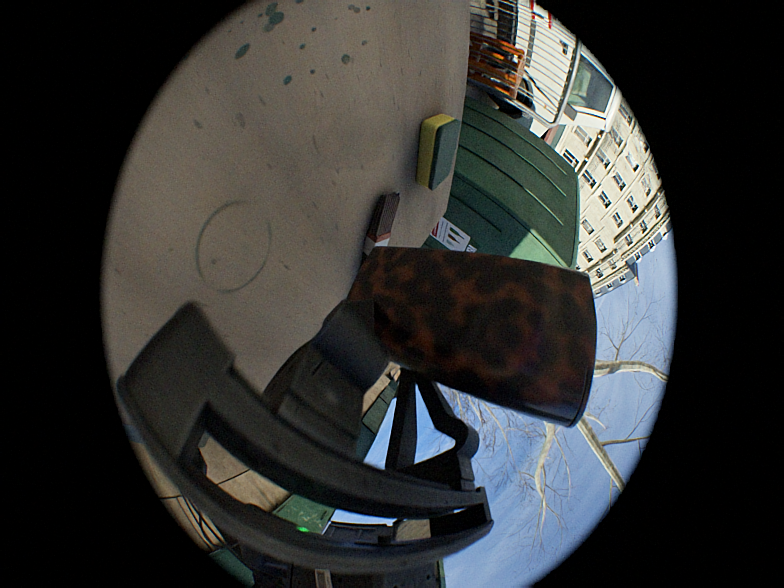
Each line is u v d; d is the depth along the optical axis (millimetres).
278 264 142
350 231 207
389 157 182
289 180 108
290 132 84
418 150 216
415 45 87
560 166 783
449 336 85
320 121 96
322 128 101
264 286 139
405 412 101
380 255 136
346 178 153
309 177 121
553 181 755
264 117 63
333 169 135
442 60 119
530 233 739
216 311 100
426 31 75
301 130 90
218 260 87
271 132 74
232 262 99
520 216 736
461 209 1025
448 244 1456
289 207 121
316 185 131
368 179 179
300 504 822
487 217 921
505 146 872
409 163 220
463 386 77
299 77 60
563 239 672
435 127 174
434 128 175
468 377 74
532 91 986
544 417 50
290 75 55
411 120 166
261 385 200
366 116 122
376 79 99
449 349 83
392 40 73
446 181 375
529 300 69
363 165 160
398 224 303
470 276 92
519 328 67
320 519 798
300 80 62
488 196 806
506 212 785
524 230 762
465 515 52
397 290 114
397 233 320
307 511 800
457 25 75
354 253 241
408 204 290
